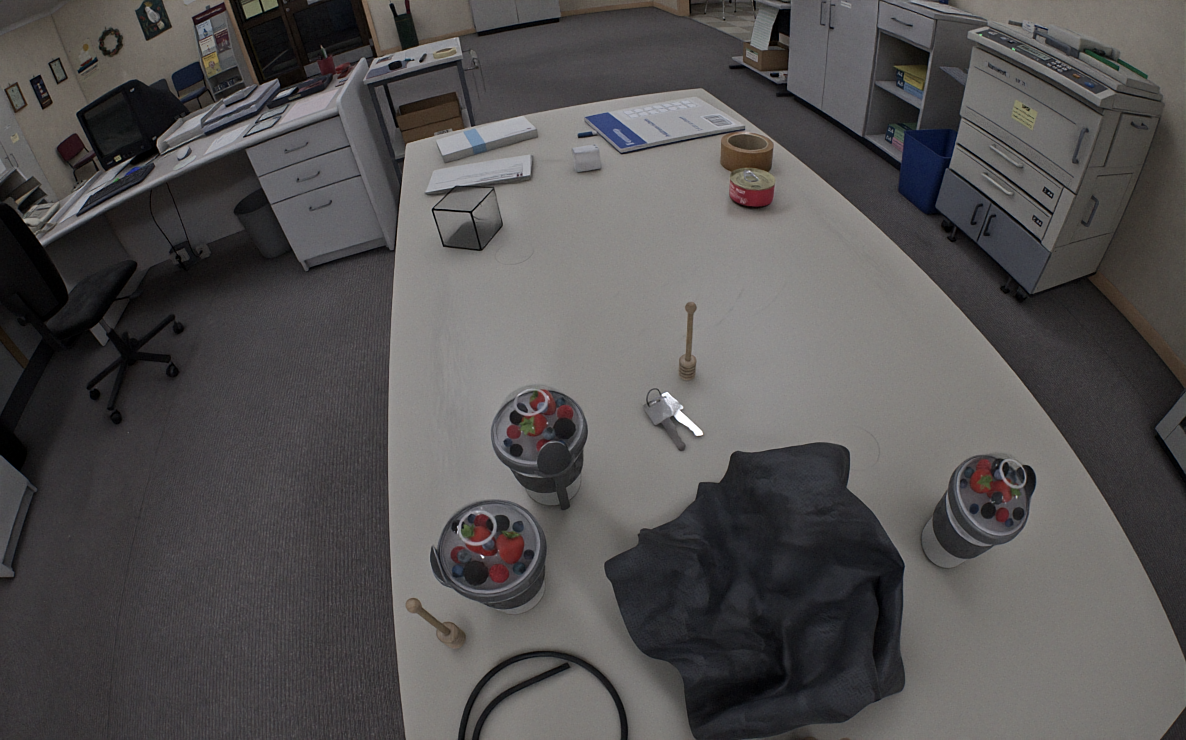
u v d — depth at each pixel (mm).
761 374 591
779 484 417
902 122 2373
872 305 643
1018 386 509
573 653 408
